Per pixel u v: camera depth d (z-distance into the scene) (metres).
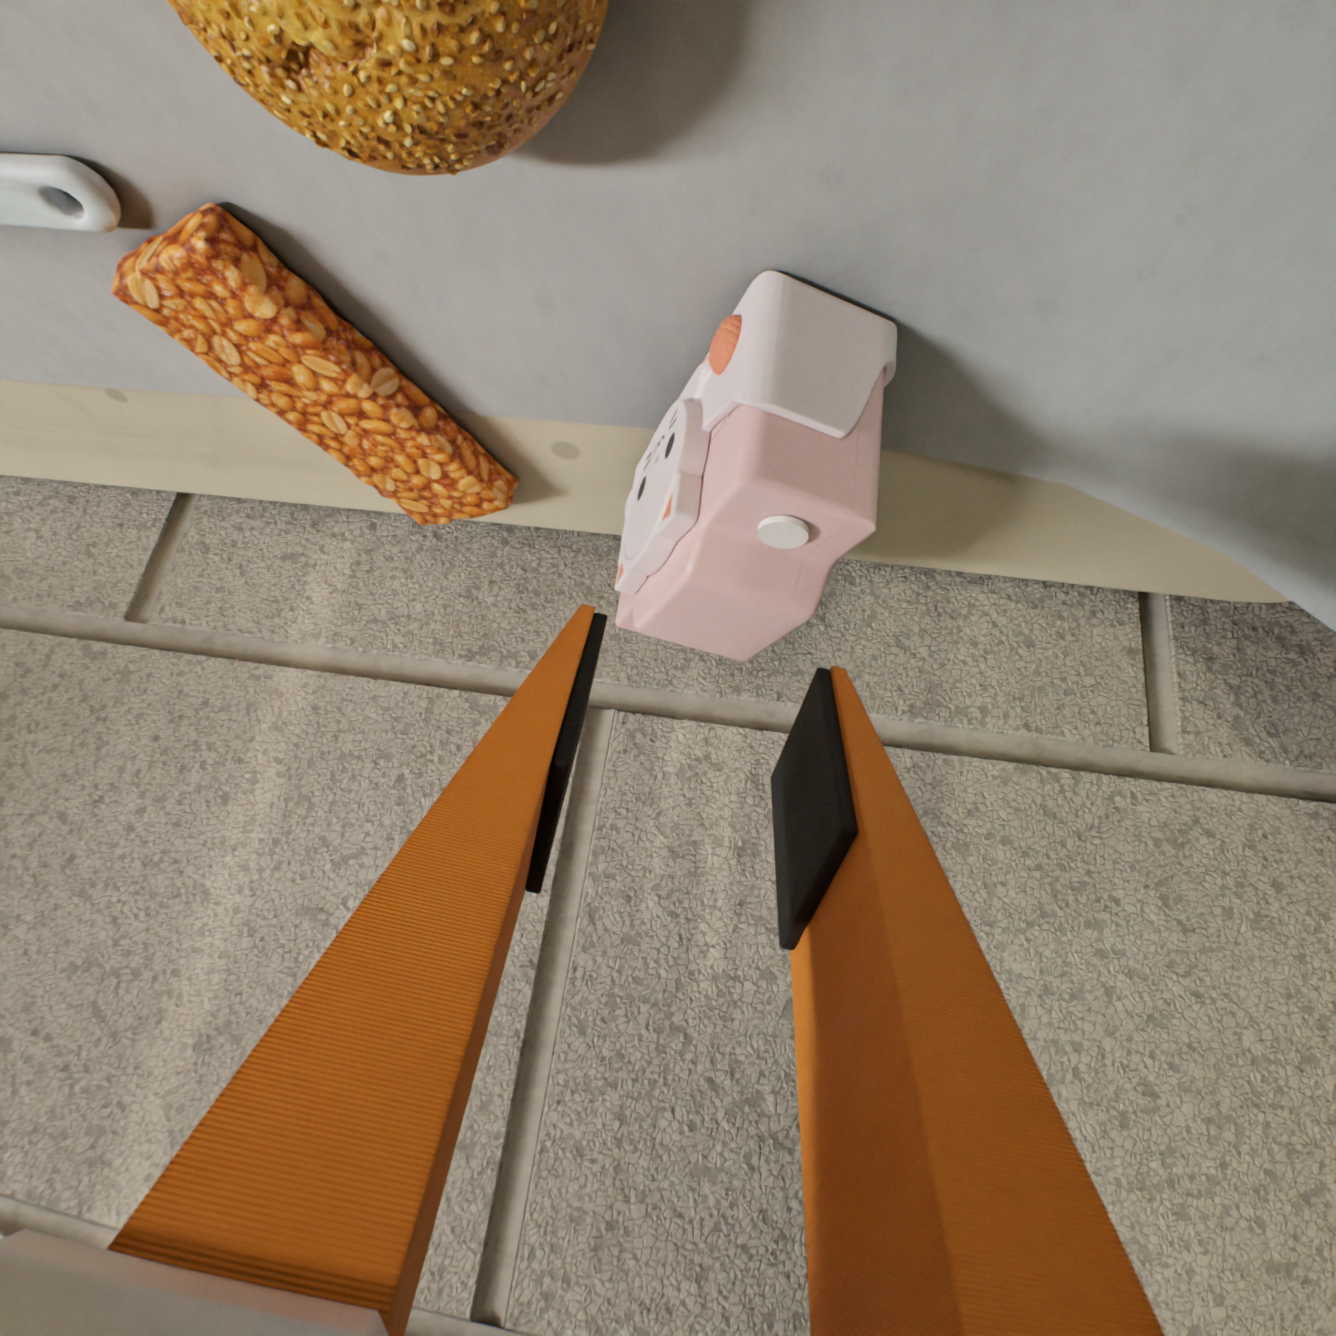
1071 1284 0.051
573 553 0.319
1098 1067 0.238
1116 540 0.251
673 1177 0.236
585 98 0.145
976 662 0.289
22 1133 0.253
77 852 0.287
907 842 0.085
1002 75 0.130
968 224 0.156
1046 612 0.295
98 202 0.177
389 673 0.309
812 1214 0.074
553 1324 0.224
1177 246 0.148
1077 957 0.250
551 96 0.123
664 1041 0.250
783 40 0.130
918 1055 0.063
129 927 0.276
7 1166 0.249
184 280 0.186
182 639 0.321
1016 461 0.216
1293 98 0.120
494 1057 0.252
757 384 0.162
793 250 0.169
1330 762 0.267
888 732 0.286
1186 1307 0.214
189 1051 0.259
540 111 0.125
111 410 0.273
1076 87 0.129
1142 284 0.157
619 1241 0.231
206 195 0.179
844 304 0.176
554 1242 0.232
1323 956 0.245
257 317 0.194
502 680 0.304
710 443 0.183
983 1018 0.068
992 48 0.126
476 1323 0.226
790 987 0.254
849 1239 0.065
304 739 0.298
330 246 0.188
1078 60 0.125
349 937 0.061
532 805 0.077
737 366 0.169
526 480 0.275
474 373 0.224
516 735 0.085
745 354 0.168
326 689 0.305
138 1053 0.260
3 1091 0.258
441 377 0.228
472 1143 0.243
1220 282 0.152
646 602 0.202
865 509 0.164
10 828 0.293
